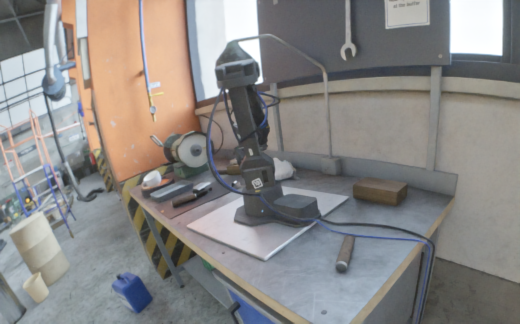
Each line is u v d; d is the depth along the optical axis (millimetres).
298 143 1214
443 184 841
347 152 1076
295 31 804
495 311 1015
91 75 861
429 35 586
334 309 422
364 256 553
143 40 1007
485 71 607
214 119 1556
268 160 660
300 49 840
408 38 623
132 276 1454
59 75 2415
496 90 605
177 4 1082
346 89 884
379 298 481
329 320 402
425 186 886
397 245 585
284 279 493
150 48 1114
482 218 869
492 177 777
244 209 759
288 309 428
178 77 1393
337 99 966
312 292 460
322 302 437
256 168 691
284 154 1229
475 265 977
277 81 986
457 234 963
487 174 782
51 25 1546
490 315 1041
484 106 677
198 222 719
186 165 1157
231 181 1095
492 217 843
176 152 1203
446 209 780
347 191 897
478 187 824
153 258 1682
